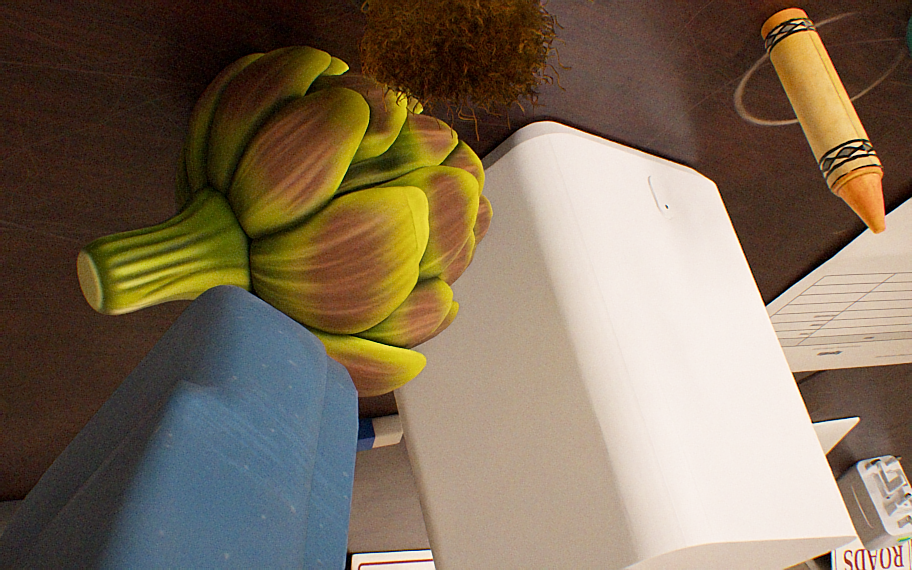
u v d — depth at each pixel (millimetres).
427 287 284
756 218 492
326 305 273
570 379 339
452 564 366
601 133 396
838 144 332
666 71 370
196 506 56
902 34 386
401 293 273
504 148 377
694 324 364
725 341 372
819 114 338
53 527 67
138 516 53
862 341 687
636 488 317
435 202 280
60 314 417
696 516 314
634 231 367
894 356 731
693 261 385
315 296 272
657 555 309
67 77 302
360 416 595
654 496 315
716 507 321
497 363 363
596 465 327
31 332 424
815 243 534
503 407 358
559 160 363
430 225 279
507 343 360
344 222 266
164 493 55
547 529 338
